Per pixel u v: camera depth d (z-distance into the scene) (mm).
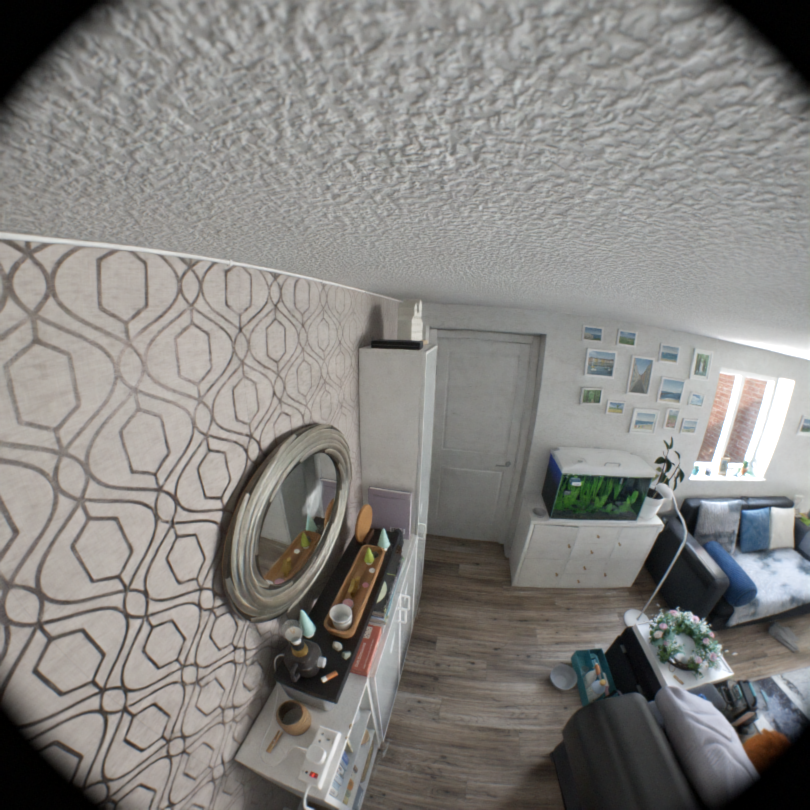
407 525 1424
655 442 2034
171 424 419
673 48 50
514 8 55
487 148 164
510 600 2094
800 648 918
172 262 374
